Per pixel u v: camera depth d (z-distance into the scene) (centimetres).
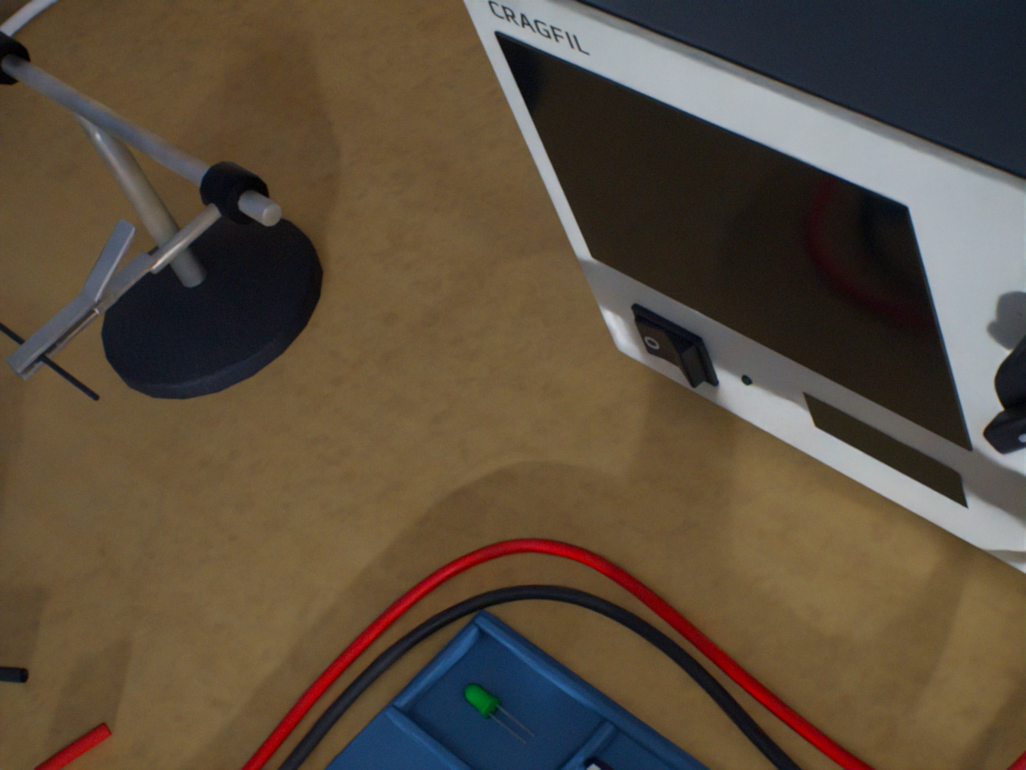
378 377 56.1
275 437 55.9
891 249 38.5
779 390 47.3
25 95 70.6
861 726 44.3
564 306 55.5
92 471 57.4
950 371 40.4
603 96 42.8
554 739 46.3
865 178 37.6
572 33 42.0
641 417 52.0
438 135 61.9
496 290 56.7
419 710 48.1
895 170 36.6
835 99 37.0
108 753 50.7
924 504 45.9
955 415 41.5
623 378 53.1
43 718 52.1
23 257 64.8
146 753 50.3
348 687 49.1
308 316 58.4
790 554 47.8
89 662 52.8
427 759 47.1
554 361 54.3
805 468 49.3
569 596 48.7
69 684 52.6
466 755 46.8
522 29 43.5
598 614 48.5
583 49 42.1
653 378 52.7
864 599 46.3
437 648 49.4
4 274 64.5
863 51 37.6
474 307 56.6
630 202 45.6
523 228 58.0
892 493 46.8
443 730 47.5
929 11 37.7
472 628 48.6
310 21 67.9
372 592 51.2
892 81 36.8
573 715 46.6
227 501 54.9
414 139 62.1
